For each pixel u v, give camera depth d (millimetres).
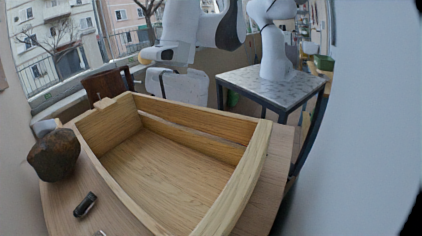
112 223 167
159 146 308
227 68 1995
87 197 195
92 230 151
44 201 187
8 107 260
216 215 77
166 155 280
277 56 538
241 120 181
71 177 260
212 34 321
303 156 784
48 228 131
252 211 155
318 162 116
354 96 59
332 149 87
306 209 91
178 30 296
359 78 51
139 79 949
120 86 368
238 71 778
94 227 157
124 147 322
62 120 606
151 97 299
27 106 499
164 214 169
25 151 271
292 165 796
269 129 139
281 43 509
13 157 184
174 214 168
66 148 257
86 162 305
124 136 344
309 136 640
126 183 228
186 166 247
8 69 335
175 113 267
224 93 2032
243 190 89
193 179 219
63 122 611
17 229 63
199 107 226
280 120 425
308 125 1072
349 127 62
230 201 84
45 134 250
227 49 329
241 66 2485
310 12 2179
